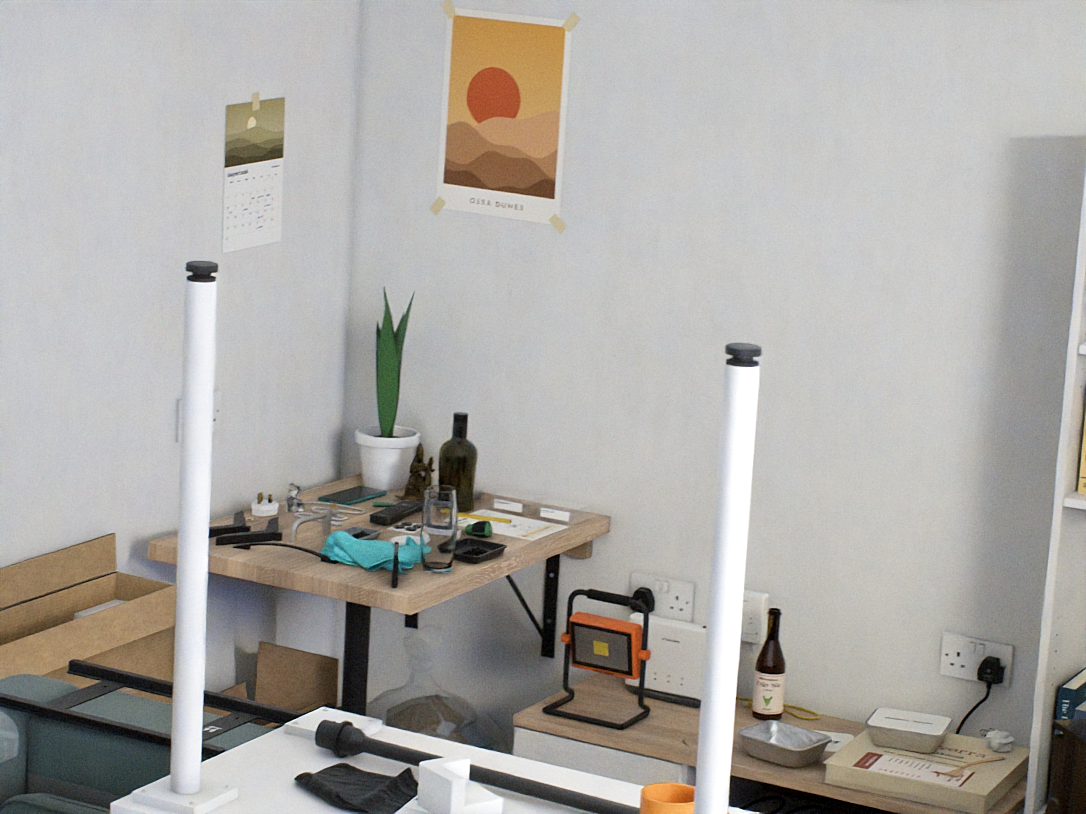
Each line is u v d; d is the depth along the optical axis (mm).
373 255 6215
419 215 6144
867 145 5626
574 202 5958
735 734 5680
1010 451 5580
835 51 5628
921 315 5626
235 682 6096
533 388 6074
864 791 5392
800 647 5864
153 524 5748
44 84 5242
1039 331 5514
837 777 5409
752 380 3323
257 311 5961
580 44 5895
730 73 5744
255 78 5830
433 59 6068
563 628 6129
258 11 5804
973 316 5574
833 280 5705
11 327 5262
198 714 3794
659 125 5837
